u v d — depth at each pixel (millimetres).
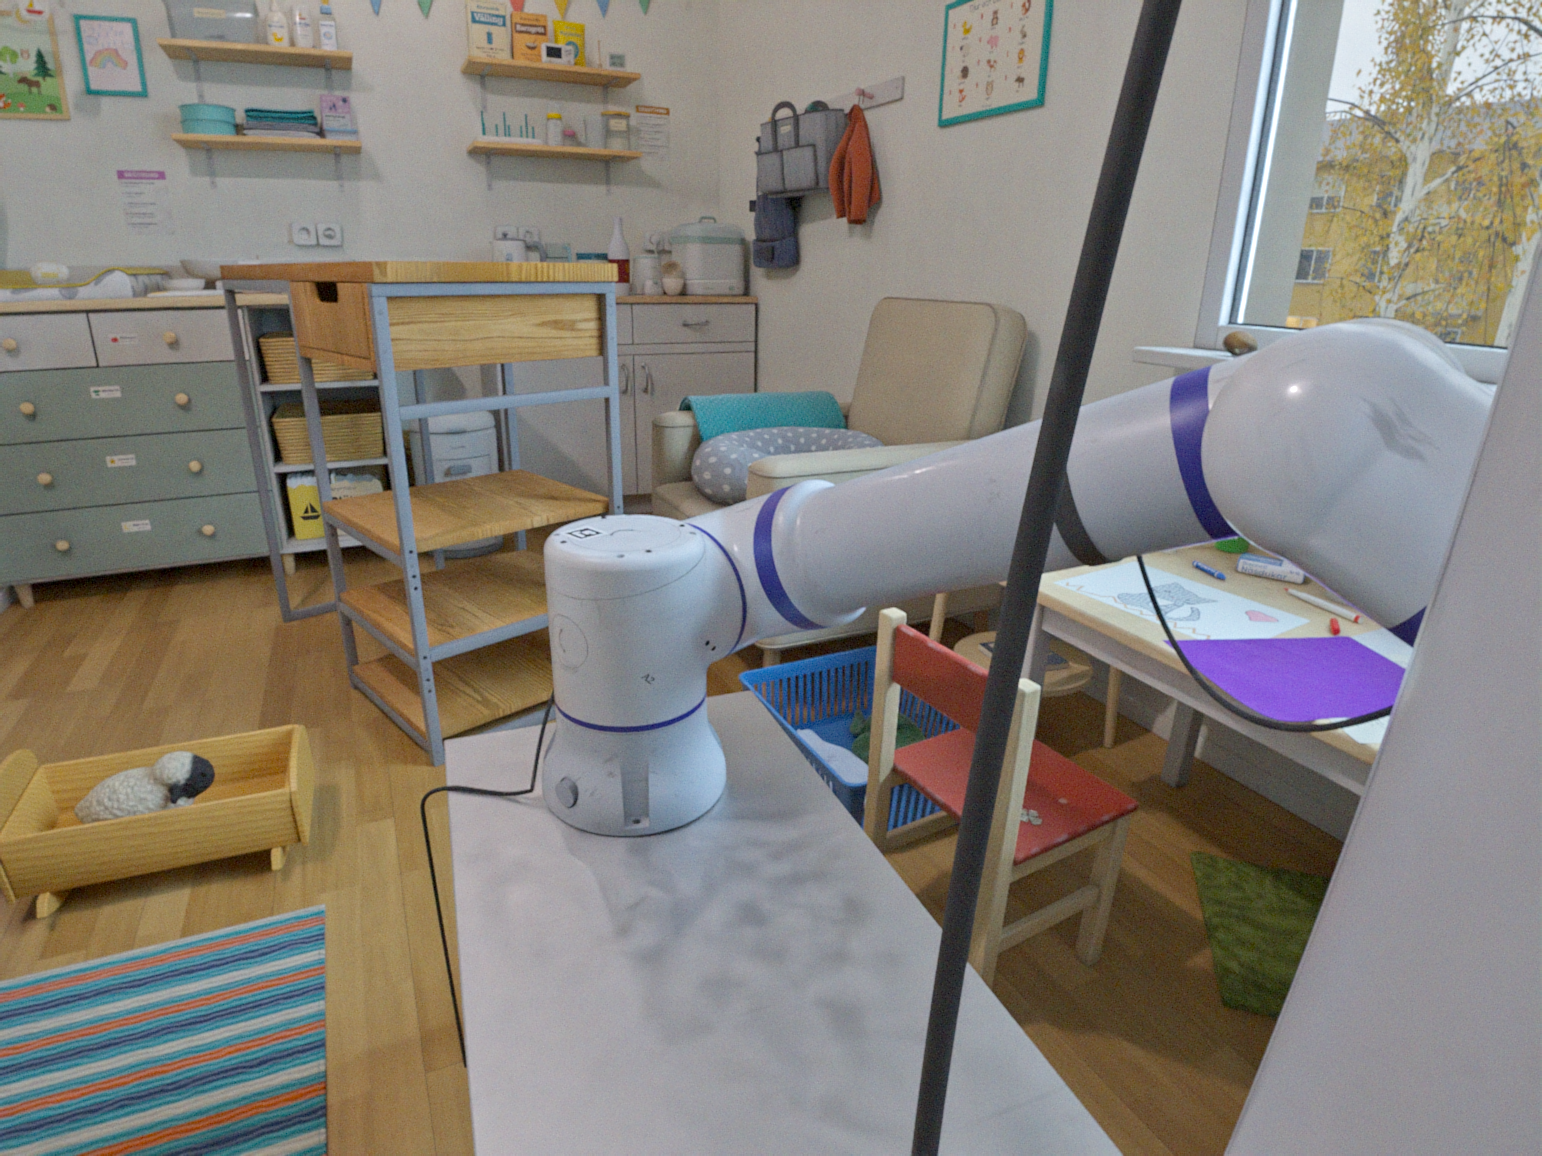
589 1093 557
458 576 2032
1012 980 1204
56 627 2302
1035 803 1135
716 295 3328
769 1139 528
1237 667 1019
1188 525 598
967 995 642
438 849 1457
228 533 2570
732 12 3258
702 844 812
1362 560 408
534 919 711
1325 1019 103
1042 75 1892
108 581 2654
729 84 3370
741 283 3356
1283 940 1244
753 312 3378
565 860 785
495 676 1949
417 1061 1055
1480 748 85
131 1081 996
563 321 1672
